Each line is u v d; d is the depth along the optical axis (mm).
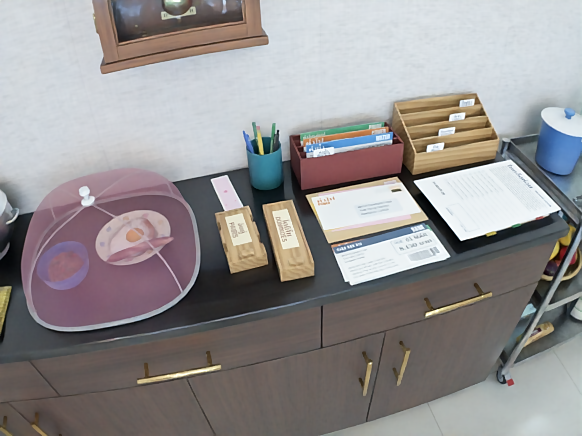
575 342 1602
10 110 858
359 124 1142
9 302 803
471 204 961
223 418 1057
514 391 1477
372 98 1102
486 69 1127
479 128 1135
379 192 1027
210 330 811
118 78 899
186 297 819
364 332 953
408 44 1028
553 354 1575
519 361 1421
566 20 1078
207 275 860
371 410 1259
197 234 937
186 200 1038
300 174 1027
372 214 970
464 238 882
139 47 756
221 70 956
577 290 1263
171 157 1059
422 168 1079
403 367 1026
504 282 995
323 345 942
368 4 939
